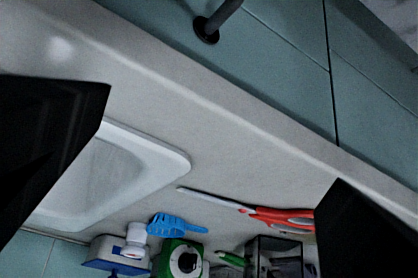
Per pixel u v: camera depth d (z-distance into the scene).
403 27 0.404
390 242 0.054
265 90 0.376
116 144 0.338
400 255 0.051
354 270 0.059
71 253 0.728
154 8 0.319
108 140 0.333
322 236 0.070
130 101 0.290
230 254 0.686
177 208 0.502
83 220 0.574
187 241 0.634
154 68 0.262
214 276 0.879
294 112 0.394
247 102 0.314
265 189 0.412
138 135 0.326
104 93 0.064
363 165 0.399
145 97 0.283
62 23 0.229
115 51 0.246
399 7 0.382
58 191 0.580
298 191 0.406
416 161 0.552
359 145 0.458
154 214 0.536
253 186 0.408
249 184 0.405
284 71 0.414
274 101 0.378
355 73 0.538
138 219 0.567
